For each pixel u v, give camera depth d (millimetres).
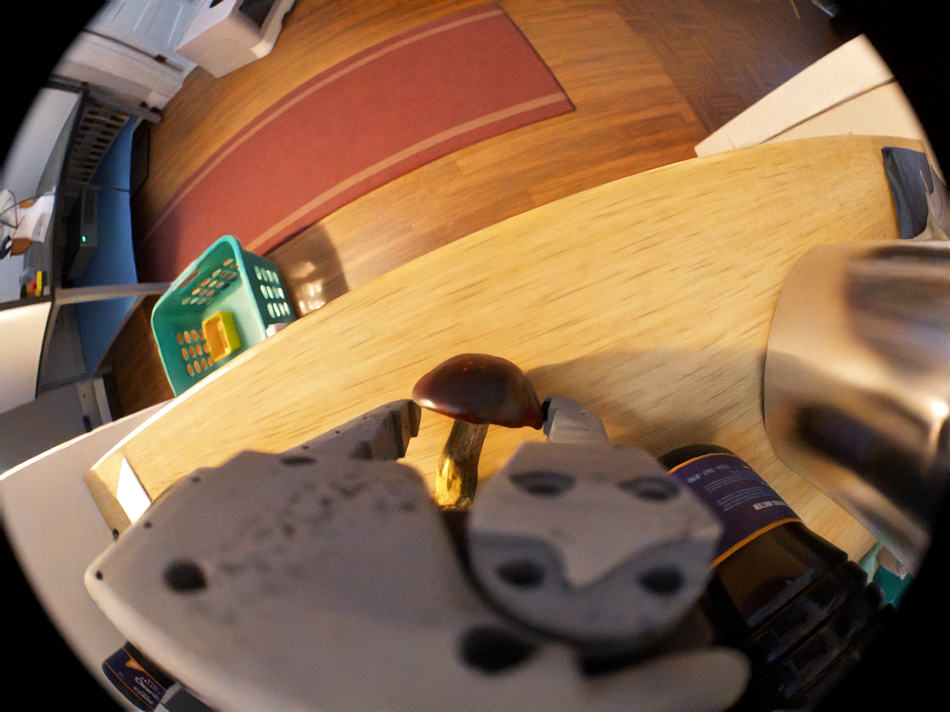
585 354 108
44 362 528
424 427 116
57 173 350
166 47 683
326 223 1007
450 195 965
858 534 105
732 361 103
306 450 62
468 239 107
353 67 907
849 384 52
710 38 739
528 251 105
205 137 992
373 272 1017
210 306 1071
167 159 1021
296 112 950
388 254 1006
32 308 314
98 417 1236
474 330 110
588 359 108
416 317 111
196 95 961
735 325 101
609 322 106
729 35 710
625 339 106
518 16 832
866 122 155
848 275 57
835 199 84
